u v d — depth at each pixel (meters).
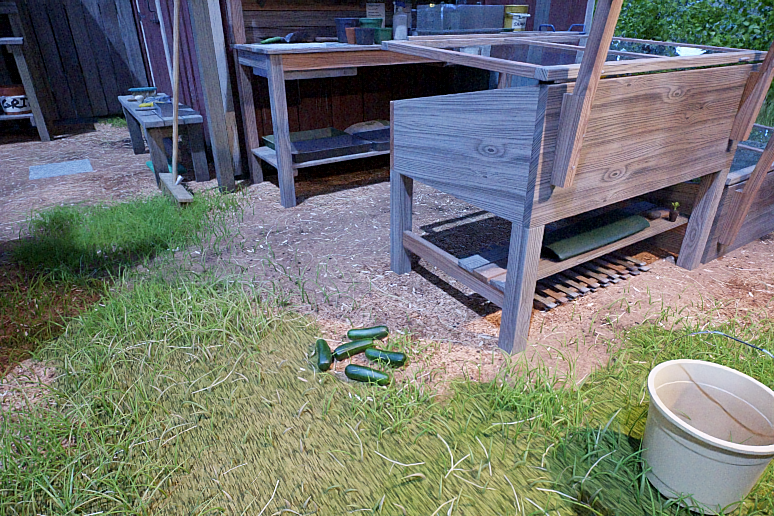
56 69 4.928
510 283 1.564
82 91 5.114
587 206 1.558
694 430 1.013
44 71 4.882
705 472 1.047
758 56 1.799
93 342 1.719
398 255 2.123
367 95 3.686
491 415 1.378
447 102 1.603
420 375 1.560
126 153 4.080
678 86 1.584
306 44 3.051
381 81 3.725
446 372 1.502
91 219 2.743
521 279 1.517
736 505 1.104
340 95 3.584
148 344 1.705
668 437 1.087
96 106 5.231
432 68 3.933
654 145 1.639
